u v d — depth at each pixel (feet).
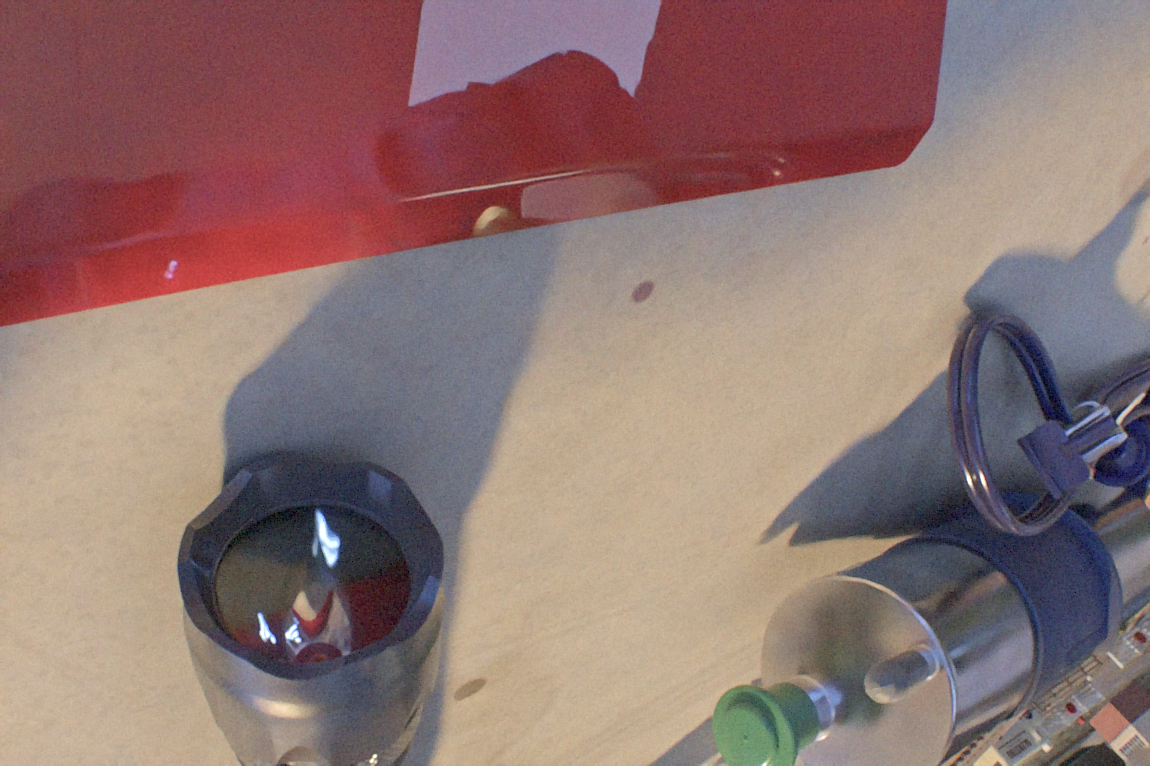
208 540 0.400
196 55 0.288
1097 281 0.798
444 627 0.606
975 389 0.646
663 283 0.497
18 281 0.305
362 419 0.448
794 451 0.697
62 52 0.267
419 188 0.361
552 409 0.517
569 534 0.610
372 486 0.428
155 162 0.302
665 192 0.441
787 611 0.761
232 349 0.385
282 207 0.336
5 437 0.354
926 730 0.677
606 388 0.530
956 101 0.526
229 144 0.311
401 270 0.403
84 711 0.481
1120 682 3.418
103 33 0.270
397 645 0.372
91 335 0.347
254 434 0.420
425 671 0.411
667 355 0.539
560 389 0.510
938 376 0.745
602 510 0.611
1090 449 0.691
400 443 0.473
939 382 0.754
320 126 0.325
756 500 0.717
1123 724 3.684
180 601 0.464
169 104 0.293
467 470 0.514
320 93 0.317
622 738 0.906
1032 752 2.218
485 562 0.581
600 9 0.353
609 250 0.460
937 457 0.856
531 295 0.453
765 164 0.459
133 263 0.324
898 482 0.845
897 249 0.593
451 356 0.452
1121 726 3.694
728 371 0.582
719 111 0.415
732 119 0.422
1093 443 0.691
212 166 0.313
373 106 0.330
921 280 0.634
